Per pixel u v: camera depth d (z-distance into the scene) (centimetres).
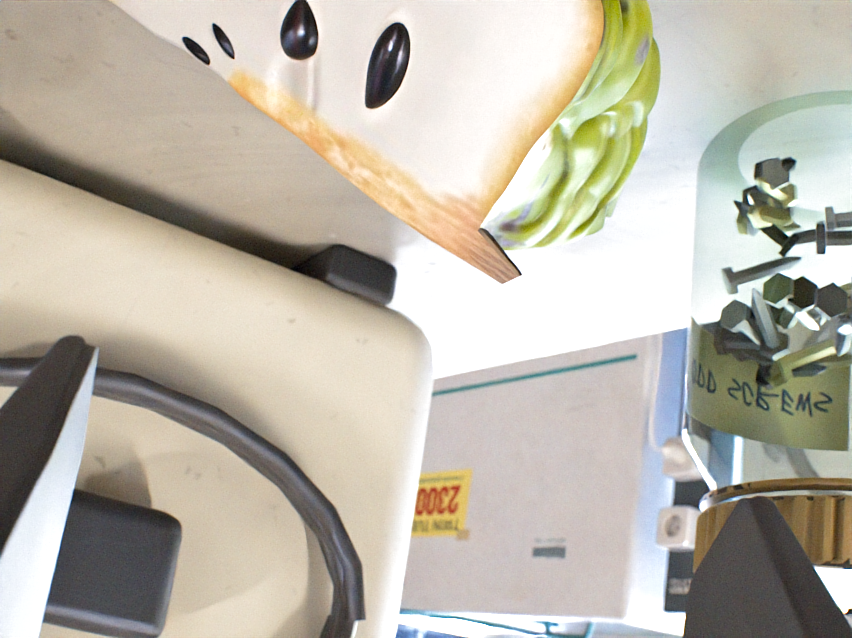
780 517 8.7
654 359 203.8
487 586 214.9
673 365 207.5
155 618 26.6
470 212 18.1
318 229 35.5
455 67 17.5
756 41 22.3
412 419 35.7
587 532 199.4
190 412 29.0
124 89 28.3
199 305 31.8
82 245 29.9
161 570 27.0
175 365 30.9
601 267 35.0
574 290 37.2
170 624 29.2
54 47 26.6
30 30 26.0
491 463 226.8
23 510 6.2
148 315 30.7
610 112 18.2
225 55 20.7
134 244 31.0
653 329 39.6
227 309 32.3
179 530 27.6
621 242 33.0
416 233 34.6
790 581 8.1
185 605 29.5
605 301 37.7
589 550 197.5
